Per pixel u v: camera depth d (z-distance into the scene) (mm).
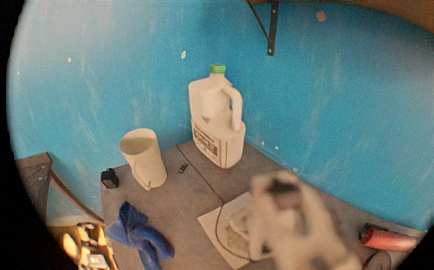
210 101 352
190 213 237
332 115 274
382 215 116
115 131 418
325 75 272
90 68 282
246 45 436
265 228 76
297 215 238
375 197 160
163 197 260
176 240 158
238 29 446
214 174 371
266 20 355
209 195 299
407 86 115
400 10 74
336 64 245
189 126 721
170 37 494
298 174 374
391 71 145
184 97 645
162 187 289
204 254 140
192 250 144
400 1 57
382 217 112
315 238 52
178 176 340
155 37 448
